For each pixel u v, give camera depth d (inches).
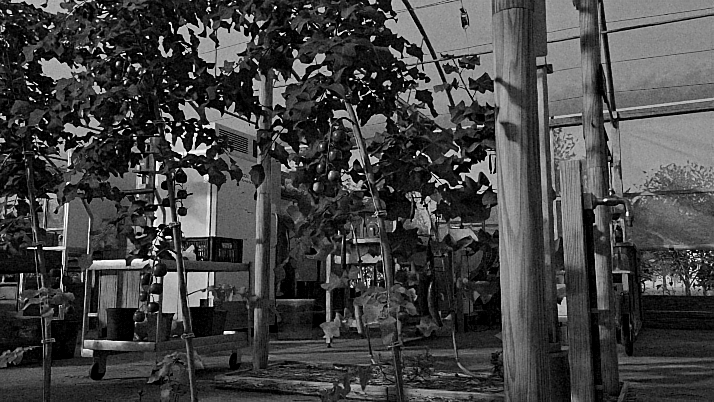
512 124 44.61
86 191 66.38
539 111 96.18
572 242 87.28
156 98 61.03
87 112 69.19
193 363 55.07
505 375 43.33
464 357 173.15
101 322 245.39
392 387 105.48
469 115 113.01
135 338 143.95
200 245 147.07
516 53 45.17
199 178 232.32
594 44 109.36
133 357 176.75
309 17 45.31
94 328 304.78
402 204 126.00
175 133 64.00
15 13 70.01
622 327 171.80
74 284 293.32
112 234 61.46
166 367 58.64
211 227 227.37
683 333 263.59
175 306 229.79
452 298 242.81
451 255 245.07
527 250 43.24
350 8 41.95
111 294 244.71
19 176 70.43
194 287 227.14
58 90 62.08
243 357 174.22
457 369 147.66
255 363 130.73
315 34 44.37
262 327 131.53
